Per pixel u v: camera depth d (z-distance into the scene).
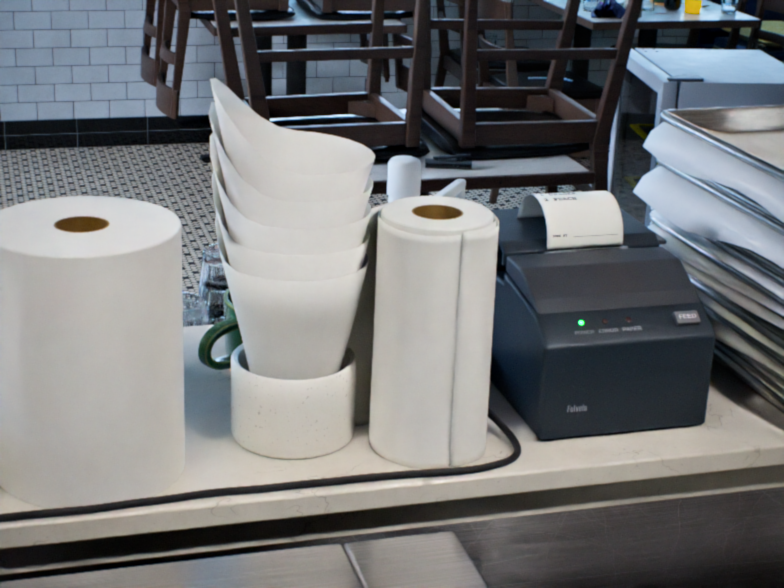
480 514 1.208
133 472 1.107
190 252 5.127
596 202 1.325
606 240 1.318
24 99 6.246
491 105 3.955
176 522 1.115
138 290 1.060
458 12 6.649
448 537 1.115
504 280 1.291
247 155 1.100
